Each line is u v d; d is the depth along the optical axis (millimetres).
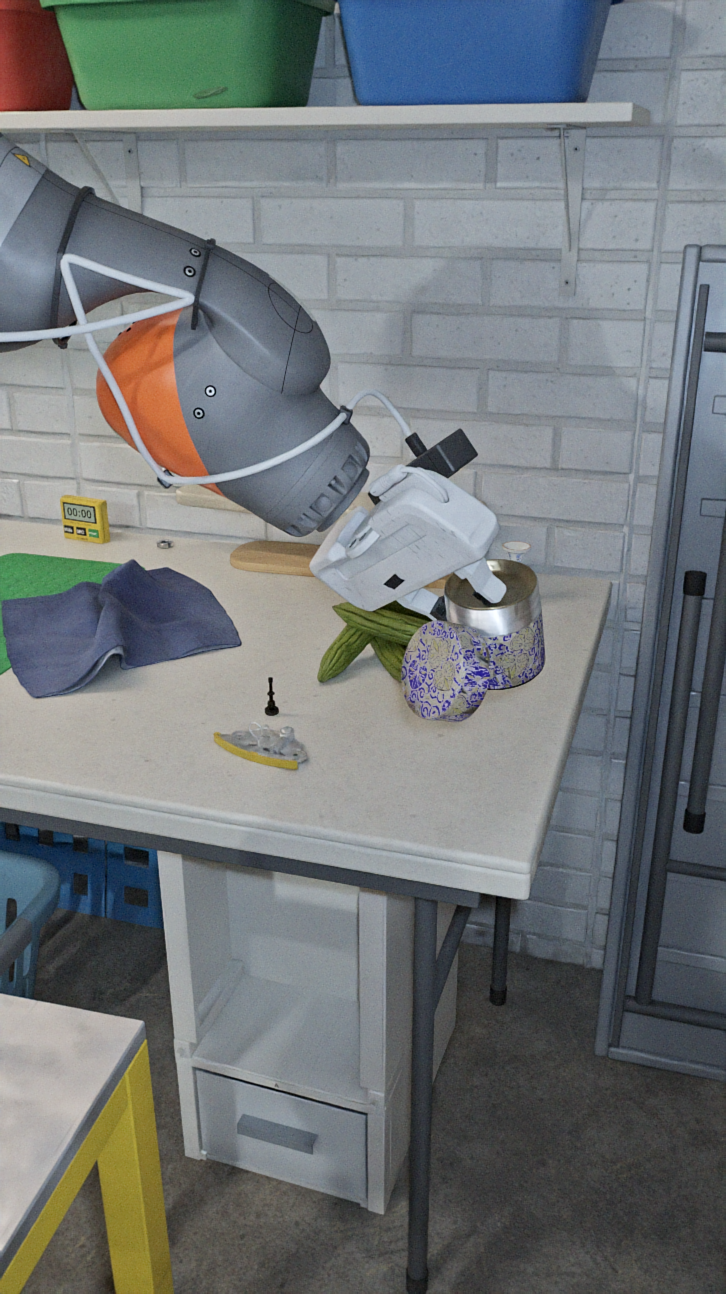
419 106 1249
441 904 1596
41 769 1153
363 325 1640
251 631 1483
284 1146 1491
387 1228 1498
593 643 1446
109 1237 847
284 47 1344
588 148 1459
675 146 1429
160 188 1653
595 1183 1562
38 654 1405
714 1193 1546
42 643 1430
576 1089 1719
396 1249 1469
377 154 1540
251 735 1203
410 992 1479
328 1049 1519
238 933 1632
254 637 1465
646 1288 1417
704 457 1503
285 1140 1486
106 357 818
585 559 1679
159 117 1339
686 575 1511
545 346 1574
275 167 1587
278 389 787
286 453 804
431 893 1071
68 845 2100
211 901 1555
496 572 928
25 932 1660
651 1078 1738
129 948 2028
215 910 1573
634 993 1737
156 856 2048
